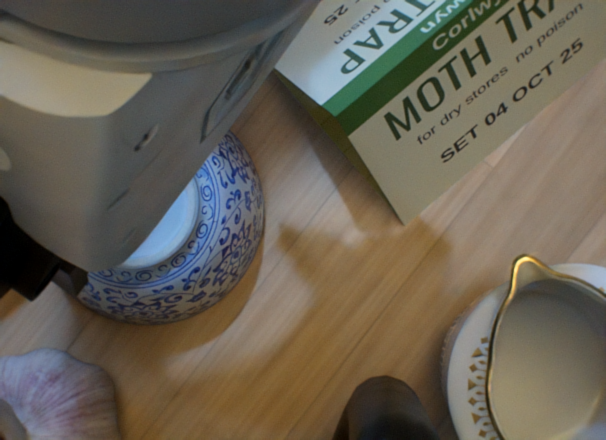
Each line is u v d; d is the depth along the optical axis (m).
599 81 0.514
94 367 0.484
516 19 0.465
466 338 0.419
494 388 0.501
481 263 0.510
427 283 0.509
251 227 0.488
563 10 0.478
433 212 0.510
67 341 0.507
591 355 0.502
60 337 0.507
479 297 0.471
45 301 0.507
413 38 0.449
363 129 0.455
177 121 0.228
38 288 0.308
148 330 0.507
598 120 0.513
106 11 0.175
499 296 0.417
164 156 0.240
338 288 0.509
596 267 0.421
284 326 0.508
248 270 0.509
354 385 0.507
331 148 0.511
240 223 0.476
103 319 0.507
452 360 0.419
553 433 0.500
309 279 0.509
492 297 0.419
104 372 0.486
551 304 0.503
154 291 0.464
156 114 0.214
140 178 0.236
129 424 0.505
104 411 0.474
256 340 0.507
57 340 0.507
